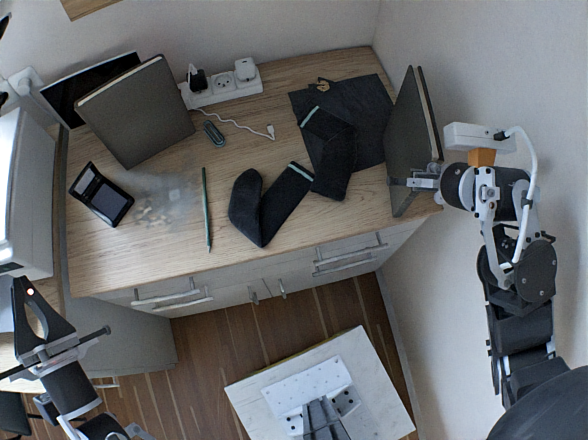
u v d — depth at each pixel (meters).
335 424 0.491
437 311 0.862
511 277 0.324
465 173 0.380
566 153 0.341
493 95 0.461
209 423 1.187
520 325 0.328
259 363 1.270
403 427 0.771
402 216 0.695
